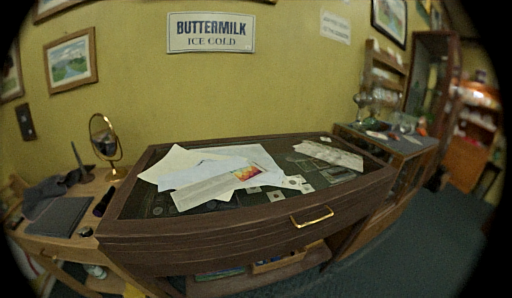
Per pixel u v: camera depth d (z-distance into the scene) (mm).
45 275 334
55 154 448
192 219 268
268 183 393
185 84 557
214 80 583
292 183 390
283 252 376
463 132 1336
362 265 801
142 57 458
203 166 457
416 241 828
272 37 562
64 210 282
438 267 520
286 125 768
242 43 541
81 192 392
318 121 816
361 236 700
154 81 513
